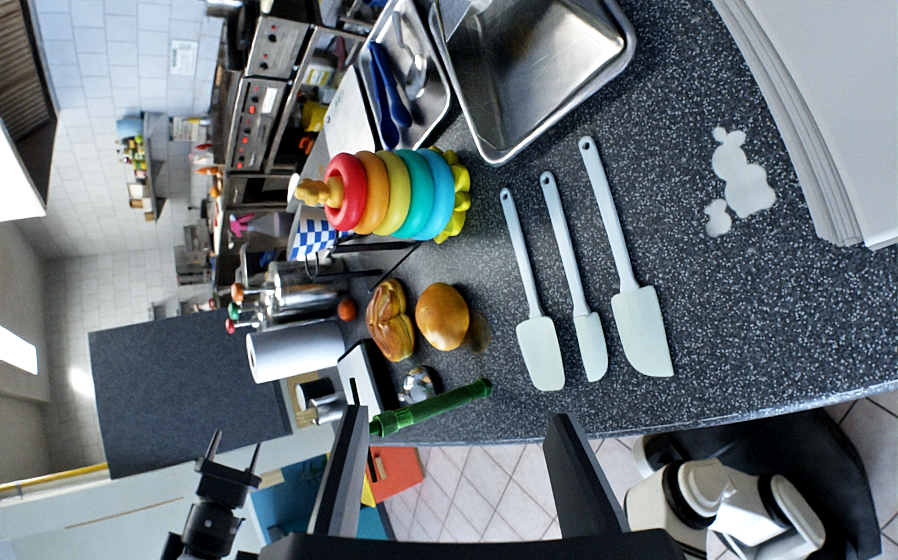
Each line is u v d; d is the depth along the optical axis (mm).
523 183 450
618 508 98
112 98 1999
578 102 348
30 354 2466
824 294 225
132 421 1452
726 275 286
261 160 2494
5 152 1164
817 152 206
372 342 785
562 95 382
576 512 109
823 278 224
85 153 2291
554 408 455
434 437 680
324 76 2403
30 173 1646
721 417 299
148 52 1836
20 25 1131
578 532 105
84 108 1937
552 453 136
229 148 2226
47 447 2728
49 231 2844
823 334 227
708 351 305
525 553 75
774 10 201
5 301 2198
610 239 363
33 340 2696
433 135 572
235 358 1796
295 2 1599
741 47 236
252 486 574
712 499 557
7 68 1226
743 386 281
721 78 259
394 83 612
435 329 538
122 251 3804
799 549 587
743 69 244
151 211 3055
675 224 316
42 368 2814
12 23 1083
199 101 2416
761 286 264
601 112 355
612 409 391
